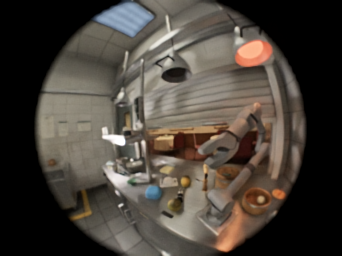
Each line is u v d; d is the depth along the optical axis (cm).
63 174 73.5
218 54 47.7
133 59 149.2
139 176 75.3
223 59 46.4
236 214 24.6
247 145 145.5
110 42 113.7
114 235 57.2
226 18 23.1
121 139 56.0
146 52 57.1
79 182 121.1
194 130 462.0
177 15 78.5
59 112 101.2
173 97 89.9
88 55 121.6
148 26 99.8
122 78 87.1
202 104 70.7
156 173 81.3
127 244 49.3
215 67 50.9
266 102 40.3
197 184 58.3
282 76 30.8
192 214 32.4
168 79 52.9
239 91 52.4
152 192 47.7
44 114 74.1
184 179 56.7
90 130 158.5
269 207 19.2
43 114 72.3
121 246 44.5
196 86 74.4
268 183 34.5
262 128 31.0
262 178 41.9
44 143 73.3
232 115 56.3
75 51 92.1
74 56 102.4
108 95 188.5
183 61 38.2
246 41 17.0
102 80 175.6
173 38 43.9
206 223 25.0
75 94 127.0
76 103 131.0
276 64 32.3
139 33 112.4
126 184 60.9
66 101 112.1
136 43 136.9
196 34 69.7
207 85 68.3
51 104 85.1
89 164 148.6
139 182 65.2
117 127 206.9
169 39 44.7
